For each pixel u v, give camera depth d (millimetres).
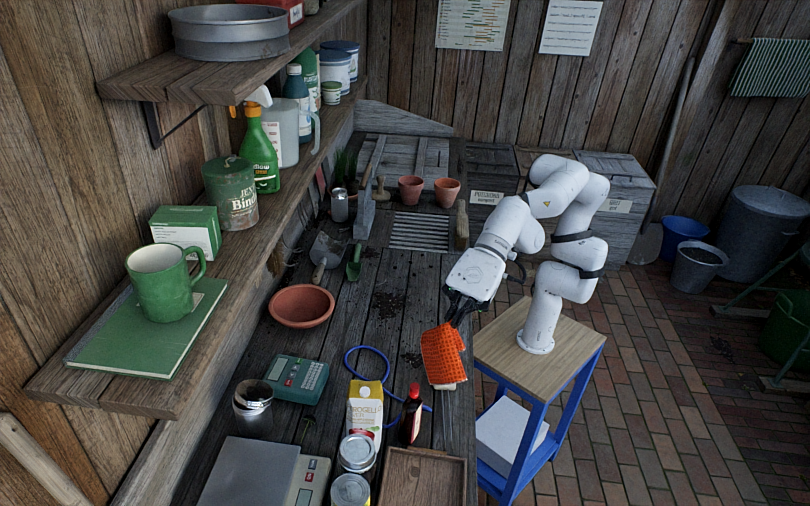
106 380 636
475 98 3251
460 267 1057
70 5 645
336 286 1630
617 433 2262
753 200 3013
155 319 698
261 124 1109
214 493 992
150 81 707
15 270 601
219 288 775
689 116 3042
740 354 2702
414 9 2990
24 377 634
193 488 1047
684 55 2934
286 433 1166
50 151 638
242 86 702
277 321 1486
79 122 684
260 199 1049
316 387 1216
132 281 666
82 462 768
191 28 789
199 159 1054
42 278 646
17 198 593
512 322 1762
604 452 2179
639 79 3045
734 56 2901
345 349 1397
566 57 3030
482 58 3101
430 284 1654
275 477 1025
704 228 3344
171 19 816
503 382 1579
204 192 1070
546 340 1620
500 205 1075
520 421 1992
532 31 2972
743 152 3213
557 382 1537
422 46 3108
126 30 763
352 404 1016
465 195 2192
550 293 1508
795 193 3323
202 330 716
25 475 653
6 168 573
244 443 1089
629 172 3023
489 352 1637
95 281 757
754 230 3041
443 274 1702
